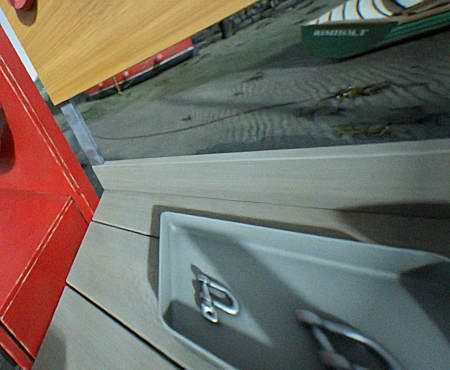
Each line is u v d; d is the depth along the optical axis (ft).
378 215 0.616
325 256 0.566
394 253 0.480
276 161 0.693
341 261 0.547
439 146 0.502
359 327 0.453
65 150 1.480
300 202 0.720
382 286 0.489
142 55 0.723
